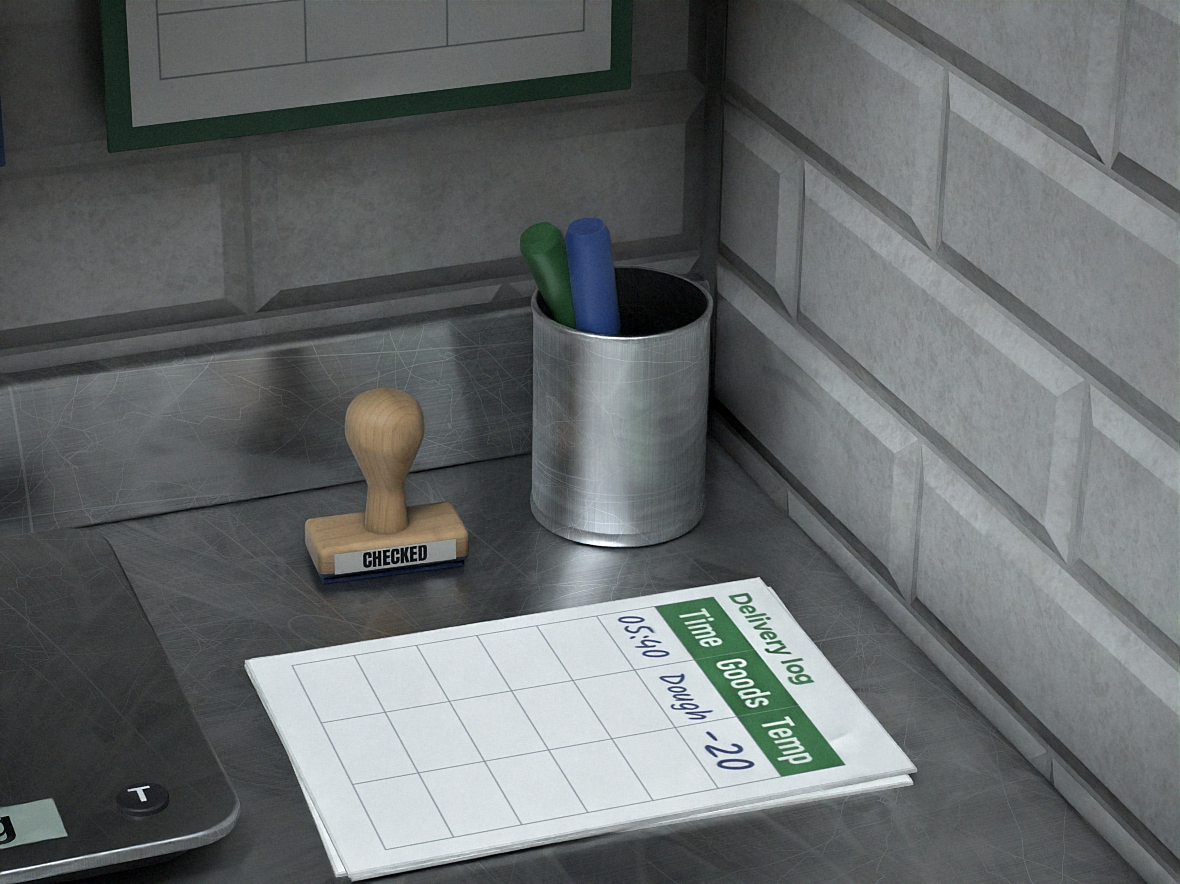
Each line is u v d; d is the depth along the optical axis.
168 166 1.173
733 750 1.055
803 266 1.191
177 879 0.984
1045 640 1.047
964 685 1.117
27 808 0.980
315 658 1.108
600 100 1.235
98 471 1.197
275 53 1.142
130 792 0.986
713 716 1.075
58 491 1.194
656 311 1.223
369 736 1.059
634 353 1.158
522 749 1.053
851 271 1.149
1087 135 0.967
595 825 1.010
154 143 1.139
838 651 1.126
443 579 1.172
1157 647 0.982
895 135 1.096
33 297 1.171
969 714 1.086
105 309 1.185
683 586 1.170
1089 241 0.974
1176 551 0.953
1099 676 1.014
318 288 1.219
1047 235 1.000
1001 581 1.071
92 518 1.205
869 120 1.114
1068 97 0.973
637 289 1.221
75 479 1.194
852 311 1.154
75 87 1.141
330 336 1.213
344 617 1.144
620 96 1.237
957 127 1.049
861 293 1.144
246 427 1.214
